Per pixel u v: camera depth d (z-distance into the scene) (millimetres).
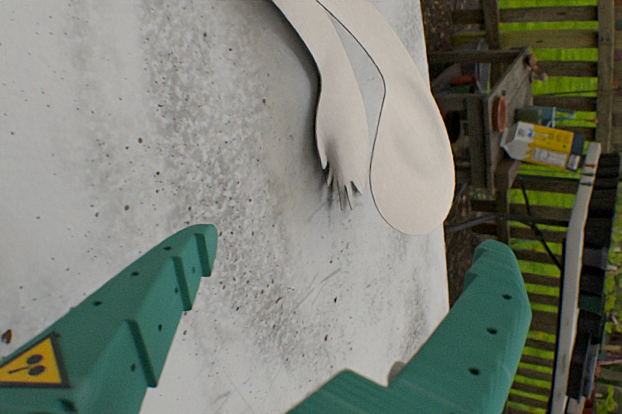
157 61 149
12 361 75
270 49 193
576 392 1861
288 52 202
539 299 3090
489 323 83
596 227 1620
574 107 2413
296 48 206
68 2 122
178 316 106
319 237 235
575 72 2326
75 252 133
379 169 206
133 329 87
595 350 1874
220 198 178
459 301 88
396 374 76
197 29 161
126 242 147
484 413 67
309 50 205
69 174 129
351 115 242
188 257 107
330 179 227
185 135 162
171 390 166
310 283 233
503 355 76
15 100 114
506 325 82
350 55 243
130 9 139
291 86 206
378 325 300
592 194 1785
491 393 70
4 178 114
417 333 358
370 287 286
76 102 128
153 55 147
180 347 169
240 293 192
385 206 213
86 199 134
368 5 189
